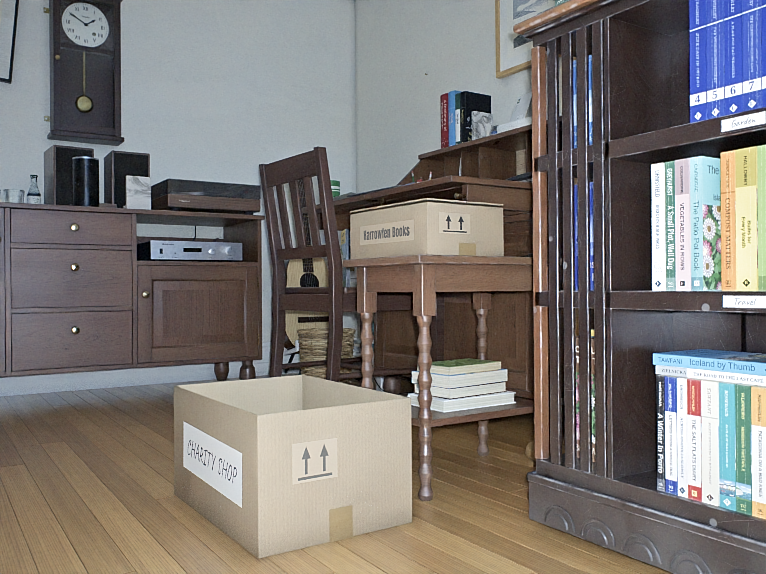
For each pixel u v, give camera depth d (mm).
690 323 1225
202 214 3042
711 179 1056
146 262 2925
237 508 1262
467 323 2417
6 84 3058
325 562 1170
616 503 1142
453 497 1525
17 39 3082
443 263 1494
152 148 3392
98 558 1196
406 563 1163
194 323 3033
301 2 3827
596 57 1186
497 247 1588
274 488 1205
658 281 1106
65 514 1431
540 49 1302
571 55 1235
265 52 3711
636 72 1204
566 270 1244
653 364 1132
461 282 1555
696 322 1216
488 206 1612
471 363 1706
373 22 3842
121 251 2871
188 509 1457
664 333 1241
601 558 1178
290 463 1222
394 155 3678
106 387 3254
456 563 1162
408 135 3571
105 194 3179
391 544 1250
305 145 3834
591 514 1189
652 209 1115
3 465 1834
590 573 1117
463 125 2869
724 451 1011
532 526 1337
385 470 1332
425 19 3445
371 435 1315
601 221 1180
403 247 1543
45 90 3141
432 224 1482
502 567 1144
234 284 3137
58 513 1437
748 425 982
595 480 1194
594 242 1192
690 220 1062
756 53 973
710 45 1031
